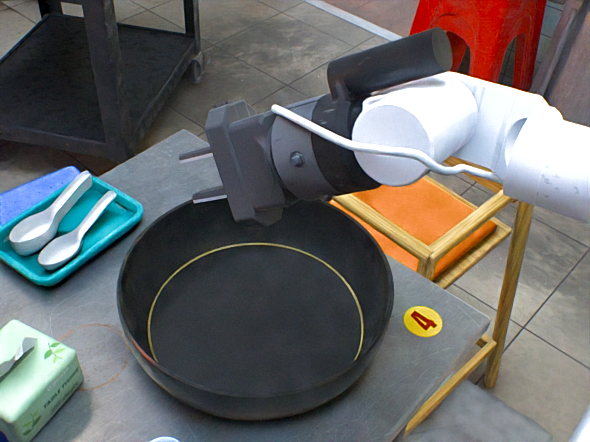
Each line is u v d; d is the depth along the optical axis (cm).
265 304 91.8
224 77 262.2
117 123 191.1
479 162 58.0
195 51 243.5
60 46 235.6
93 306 90.9
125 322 78.3
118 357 85.4
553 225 211.9
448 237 109.8
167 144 116.0
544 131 49.1
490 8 204.8
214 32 286.1
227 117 63.6
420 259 107.7
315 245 98.1
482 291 191.3
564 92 228.7
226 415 76.0
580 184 47.6
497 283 193.7
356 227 92.2
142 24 288.0
